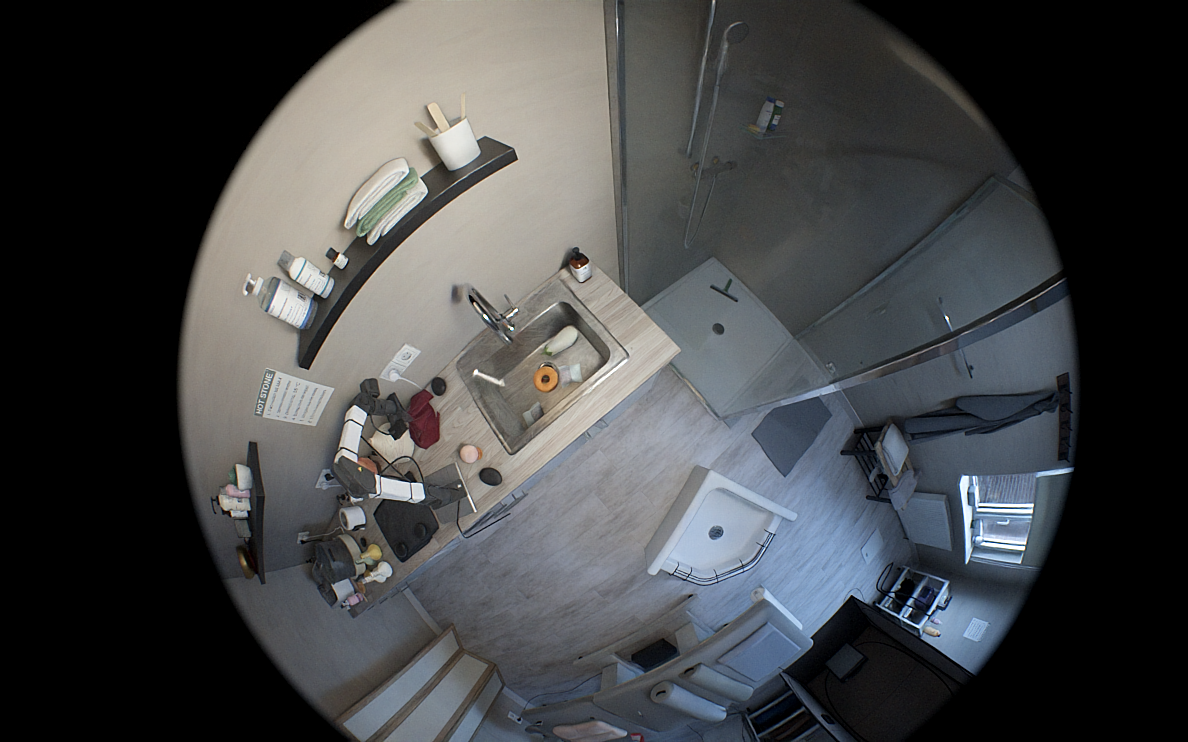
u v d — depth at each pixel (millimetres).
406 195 248
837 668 895
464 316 769
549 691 1170
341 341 406
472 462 731
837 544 1474
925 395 891
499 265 713
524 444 799
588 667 1277
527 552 1519
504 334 605
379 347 546
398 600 1149
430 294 587
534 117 351
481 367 869
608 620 1404
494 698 897
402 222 268
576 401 829
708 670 734
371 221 223
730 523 1494
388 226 257
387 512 716
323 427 470
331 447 542
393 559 679
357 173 174
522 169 474
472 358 862
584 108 393
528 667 1247
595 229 879
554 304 904
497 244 638
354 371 503
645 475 1640
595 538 1551
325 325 244
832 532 1502
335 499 673
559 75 267
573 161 546
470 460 719
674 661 821
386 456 656
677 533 1249
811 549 1483
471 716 528
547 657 1293
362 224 214
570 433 811
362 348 488
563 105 357
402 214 264
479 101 235
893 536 1426
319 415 432
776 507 1264
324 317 237
